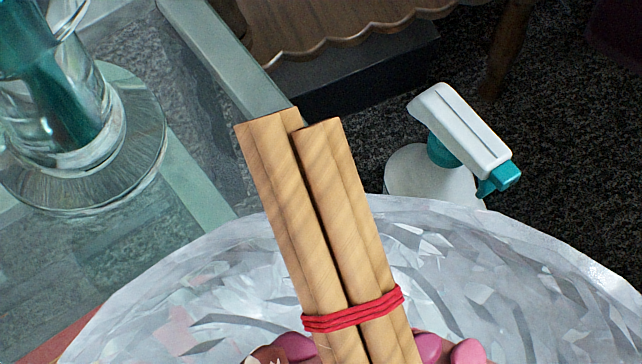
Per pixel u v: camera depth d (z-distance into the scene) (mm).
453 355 375
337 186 323
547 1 993
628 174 926
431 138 698
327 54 859
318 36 702
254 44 701
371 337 329
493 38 842
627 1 805
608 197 919
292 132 324
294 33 703
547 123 946
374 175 931
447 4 709
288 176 322
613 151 935
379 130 947
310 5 711
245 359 378
